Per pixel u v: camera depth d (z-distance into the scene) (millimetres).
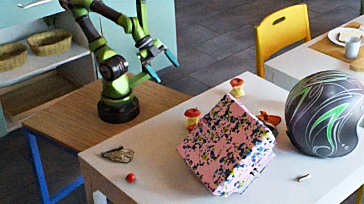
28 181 2799
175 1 4843
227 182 1593
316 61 2407
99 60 2172
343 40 2539
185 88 3613
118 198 1722
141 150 1836
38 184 2407
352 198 2773
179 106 2069
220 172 1608
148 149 1842
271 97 2144
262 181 1725
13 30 3220
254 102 2110
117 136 1897
